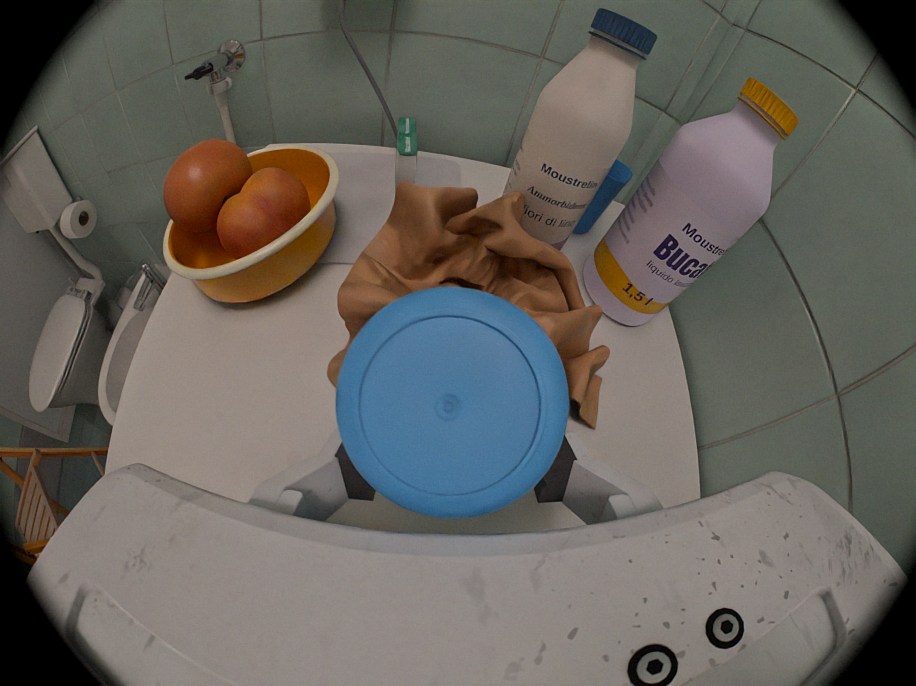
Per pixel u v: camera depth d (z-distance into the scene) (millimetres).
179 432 171
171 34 146
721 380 259
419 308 61
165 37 144
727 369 253
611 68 134
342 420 59
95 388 562
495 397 59
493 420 58
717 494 51
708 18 157
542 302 233
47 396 305
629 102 152
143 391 172
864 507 60
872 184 64
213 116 320
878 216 67
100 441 628
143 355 185
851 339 108
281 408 204
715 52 199
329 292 257
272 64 271
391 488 56
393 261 266
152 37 128
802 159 137
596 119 160
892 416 58
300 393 213
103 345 596
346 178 328
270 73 284
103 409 429
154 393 175
